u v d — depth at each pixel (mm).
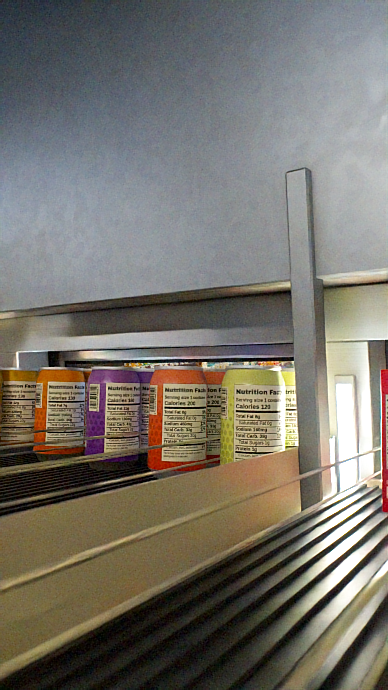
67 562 158
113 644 197
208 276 526
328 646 109
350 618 123
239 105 496
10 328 894
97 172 608
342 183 443
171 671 184
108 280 606
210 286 525
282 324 600
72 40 620
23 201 688
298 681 96
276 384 489
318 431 457
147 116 561
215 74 509
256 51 483
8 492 469
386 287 531
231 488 368
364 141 431
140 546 282
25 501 338
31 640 223
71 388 650
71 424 648
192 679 174
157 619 218
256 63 484
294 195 458
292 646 203
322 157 452
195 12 519
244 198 498
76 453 653
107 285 607
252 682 178
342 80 439
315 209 458
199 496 333
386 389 419
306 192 452
